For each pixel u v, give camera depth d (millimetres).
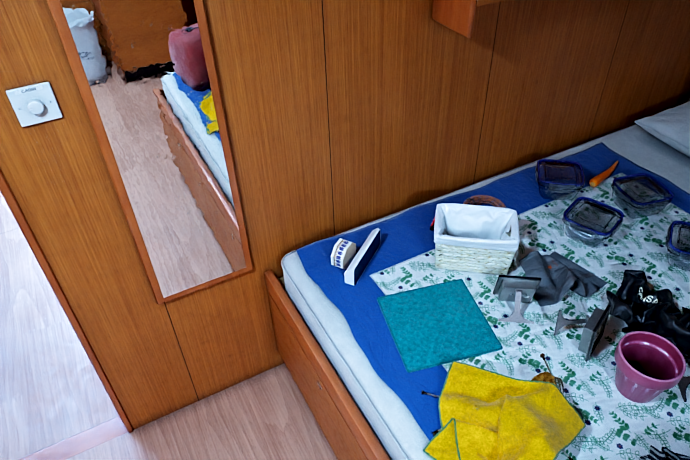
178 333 1824
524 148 2138
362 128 1703
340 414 1540
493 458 1229
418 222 1857
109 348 1721
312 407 1867
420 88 1722
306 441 1934
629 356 1365
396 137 1791
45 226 1397
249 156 1566
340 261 1650
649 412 1308
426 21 1592
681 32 2194
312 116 1591
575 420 1239
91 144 1335
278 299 1776
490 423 1242
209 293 1789
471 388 1328
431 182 1994
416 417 1316
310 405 1887
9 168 1276
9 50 1144
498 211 1675
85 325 1628
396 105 1715
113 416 2029
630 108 2324
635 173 2031
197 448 1926
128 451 1925
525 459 1141
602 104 2216
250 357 2068
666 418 1295
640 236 1772
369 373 1421
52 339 2308
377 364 1433
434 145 1894
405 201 1986
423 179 1965
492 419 1238
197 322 1837
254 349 2053
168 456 1907
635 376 1252
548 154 2234
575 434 1223
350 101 1624
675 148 2100
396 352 1460
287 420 1997
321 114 1602
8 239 2801
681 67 2332
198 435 1963
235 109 1463
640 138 2224
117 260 1554
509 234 1665
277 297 1780
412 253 1745
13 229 2860
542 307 1561
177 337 1832
